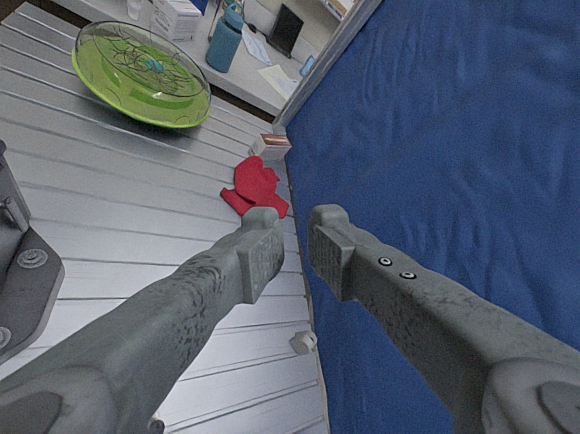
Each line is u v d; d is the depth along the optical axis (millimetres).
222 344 411
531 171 286
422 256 380
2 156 205
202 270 66
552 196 270
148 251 411
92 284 344
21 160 365
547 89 290
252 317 468
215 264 68
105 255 371
